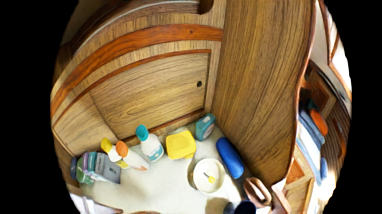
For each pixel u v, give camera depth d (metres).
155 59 0.190
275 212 0.125
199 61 0.280
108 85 0.146
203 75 0.323
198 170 0.267
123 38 0.109
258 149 0.226
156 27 0.141
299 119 0.729
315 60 0.265
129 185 0.183
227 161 0.274
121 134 0.245
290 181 0.554
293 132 0.115
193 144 0.300
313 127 0.477
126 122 0.239
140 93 0.226
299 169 0.457
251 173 0.264
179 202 0.194
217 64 0.307
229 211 0.143
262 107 0.194
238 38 0.199
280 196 0.131
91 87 0.098
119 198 0.128
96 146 0.164
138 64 0.170
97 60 0.084
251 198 0.174
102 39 0.075
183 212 0.172
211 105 0.429
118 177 0.174
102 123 0.164
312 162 0.298
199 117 0.431
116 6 0.132
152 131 0.314
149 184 0.213
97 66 0.090
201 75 0.318
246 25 0.161
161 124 0.337
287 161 0.129
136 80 0.199
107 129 0.186
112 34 0.089
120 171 0.201
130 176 0.207
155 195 0.192
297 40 0.068
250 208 0.138
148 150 0.223
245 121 0.260
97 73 0.100
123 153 0.148
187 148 0.287
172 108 0.330
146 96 0.243
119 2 0.126
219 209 0.183
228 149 0.299
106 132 0.186
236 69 0.243
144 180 0.217
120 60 0.134
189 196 0.212
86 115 0.105
